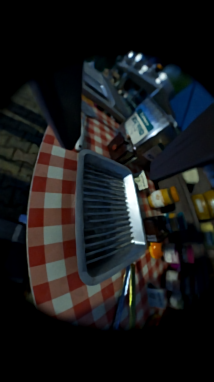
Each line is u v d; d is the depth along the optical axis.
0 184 0.479
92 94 0.371
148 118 0.304
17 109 0.666
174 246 0.310
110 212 0.214
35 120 0.808
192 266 0.341
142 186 0.354
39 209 0.129
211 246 0.348
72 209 0.169
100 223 0.198
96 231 0.184
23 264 0.338
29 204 0.121
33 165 0.700
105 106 0.448
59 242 0.132
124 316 0.138
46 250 0.115
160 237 0.212
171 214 0.323
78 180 0.153
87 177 0.218
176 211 0.456
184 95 1.827
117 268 0.141
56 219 0.143
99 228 0.179
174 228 0.294
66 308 0.091
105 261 0.160
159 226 0.233
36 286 0.084
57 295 0.095
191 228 0.385
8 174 0.534
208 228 0.389
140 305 0.178
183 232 0.412
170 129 0.262
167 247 0.326
